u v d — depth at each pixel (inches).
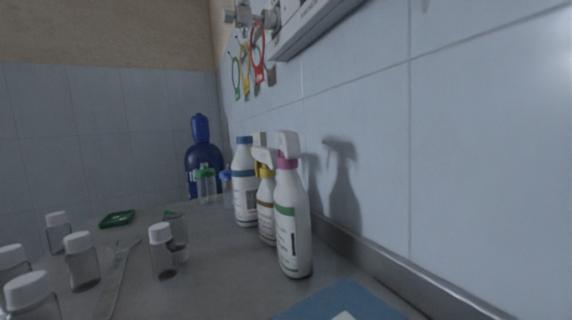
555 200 6.31
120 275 14.23
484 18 7.28
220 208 27.13
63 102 47.58
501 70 7.04
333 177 16.04
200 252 16.91
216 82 60.41
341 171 15.11
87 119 49.55
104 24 49.49
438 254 9.61
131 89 52.58
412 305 10.53
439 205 9.33
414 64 9.61
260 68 23.07
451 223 8.97
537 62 6.32
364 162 13.04
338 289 11.11
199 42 58.10
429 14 8.82
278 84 23.01
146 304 11.84
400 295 11.07
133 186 54.37
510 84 6.89
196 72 58.33
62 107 47.58
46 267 16.28
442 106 8.77
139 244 18.97
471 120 7.94
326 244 16.77
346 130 14.16
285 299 11.50
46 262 17.01
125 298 12.42
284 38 16.39
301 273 12.91
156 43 54.02
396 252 11.66
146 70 53.55
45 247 48.25
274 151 16.30
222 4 42.92
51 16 45.71
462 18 7.83
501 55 7.00
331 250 15.88
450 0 8.10
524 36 6.49
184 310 11.24
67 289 13.56
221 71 51.76
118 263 15.65
